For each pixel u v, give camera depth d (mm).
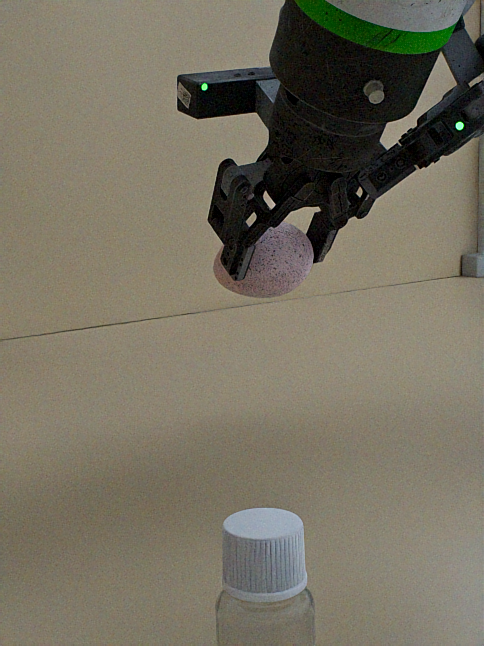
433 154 623
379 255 1492
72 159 1187
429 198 1534
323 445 712
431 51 542
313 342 1091
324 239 708
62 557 529
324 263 1433
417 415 783
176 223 1282
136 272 1259
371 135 593
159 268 1277
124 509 598
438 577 489
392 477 639
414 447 700
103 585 493
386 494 608
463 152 1562
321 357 1012
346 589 479
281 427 762
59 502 614
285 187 633
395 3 503
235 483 637
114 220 1231
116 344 1119
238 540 335
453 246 1580
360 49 526
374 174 649
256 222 649
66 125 1177
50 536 559
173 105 1255
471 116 613
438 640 427
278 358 1014
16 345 1133
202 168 1293
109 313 1245
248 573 335
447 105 650
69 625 452
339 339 1103
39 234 1177
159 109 1244
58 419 808
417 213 1524
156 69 1234
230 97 651
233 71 670
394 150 651
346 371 945
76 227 1203
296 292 1411
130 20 1205
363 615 452
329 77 543
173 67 1247
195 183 1290
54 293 1199
